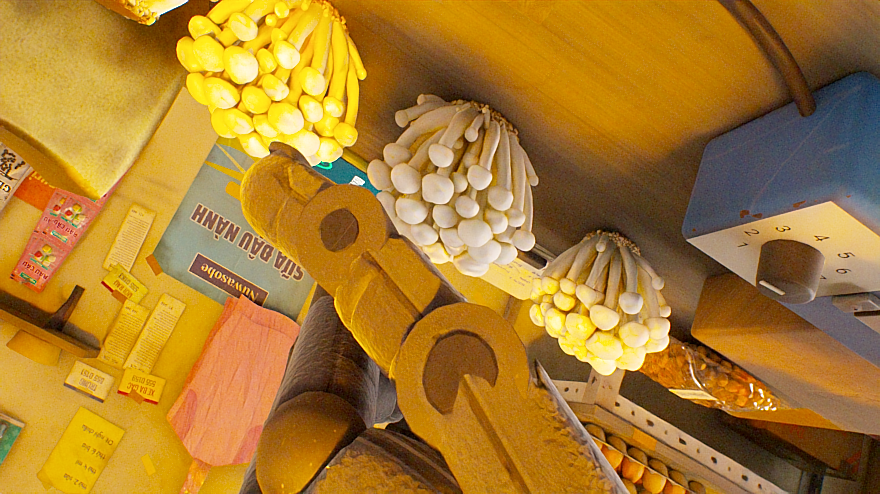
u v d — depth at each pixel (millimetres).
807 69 225
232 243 1404
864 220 198
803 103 217
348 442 92
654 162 322
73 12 310
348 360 107
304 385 100
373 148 479
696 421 1736
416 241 357
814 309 265
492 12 276
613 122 307
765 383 545
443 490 85
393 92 384
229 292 1386
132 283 1322
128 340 1302
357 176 521
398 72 360
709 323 385
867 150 198
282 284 1426
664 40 244
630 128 305
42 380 1246
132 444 1279
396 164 331
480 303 1579
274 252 1431
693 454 1060
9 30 289
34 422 1230
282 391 103
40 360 1163
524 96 323
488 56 306
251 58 284
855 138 198
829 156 201
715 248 257
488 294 1591
